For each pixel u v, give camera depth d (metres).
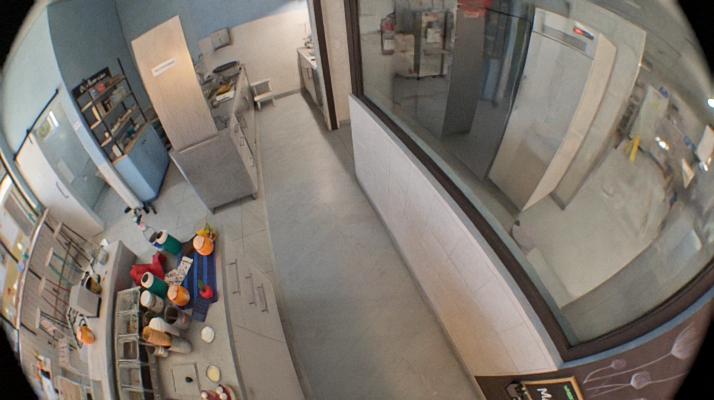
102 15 1.067
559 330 0.485
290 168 2.652
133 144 2.051
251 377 0.685
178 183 2.700
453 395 1.056
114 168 1.880
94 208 2.585
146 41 0.930
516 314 0.643
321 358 1.324
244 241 2.010
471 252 0.865
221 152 1.824
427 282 1.439
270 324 1.206
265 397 0.681
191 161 1.740
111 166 1.819
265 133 3.264
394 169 1.396
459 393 1.057
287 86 4.027
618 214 1.723
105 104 1.513
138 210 2.373
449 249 1.040
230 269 1.000
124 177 2.045
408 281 1.672
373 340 1.396
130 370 0.442
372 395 1.130
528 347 0.579
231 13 2.627
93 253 0.641
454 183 0.965
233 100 2.125
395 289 1.639
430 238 1.212
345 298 1.621
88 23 0.836
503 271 0.718
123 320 0.576
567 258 1.557
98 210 2.529
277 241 1.994
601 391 0.206
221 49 2.951
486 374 0.898
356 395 1.137
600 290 0.672
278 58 3.563
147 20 1.914
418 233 1.352
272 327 1.214
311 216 2.159
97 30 1.096
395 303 1.566
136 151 2.131
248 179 2.145
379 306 1.562
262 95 3.750
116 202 2.604
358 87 1.591
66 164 1.840
